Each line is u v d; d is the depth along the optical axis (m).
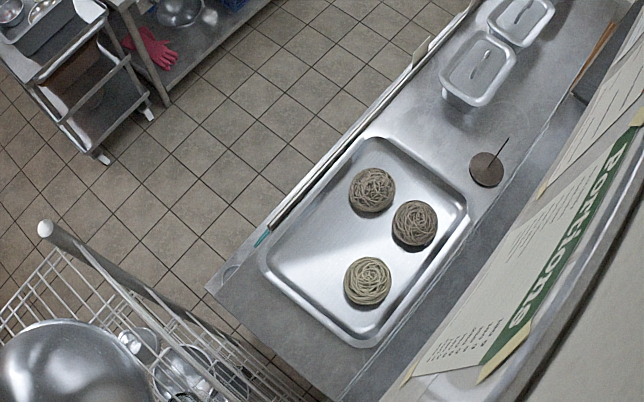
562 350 0.209
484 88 0.936
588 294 0.228
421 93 1.003
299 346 0.837
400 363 1.213
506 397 0.201
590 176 0.377
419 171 0.937
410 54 2.653
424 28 2.717
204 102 2.550
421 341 1.231
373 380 1.199
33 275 0.632
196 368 0.595
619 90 0.498
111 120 2.294
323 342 0.839
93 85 2.015
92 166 2.431
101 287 2.223
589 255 0.223
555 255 0.319
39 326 0.579
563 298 0.217
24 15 1.792
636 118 0.331
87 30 1.745
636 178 0.236
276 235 0.880
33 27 1.624
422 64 1.016
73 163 2.438
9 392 0.480
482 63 0.956
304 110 2.532
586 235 0.282
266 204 2.364
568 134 1.431
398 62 2.634
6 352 0.516
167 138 2.482
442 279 1.285
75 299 2.201
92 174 2.417
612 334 0.171
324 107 2.538
